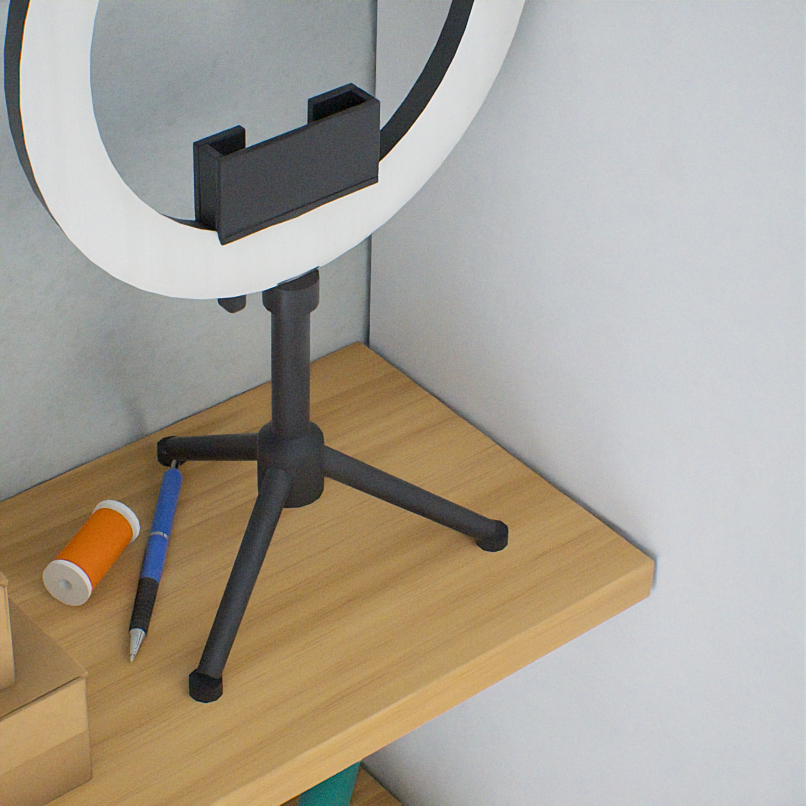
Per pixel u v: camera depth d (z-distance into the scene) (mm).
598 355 1165
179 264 1014
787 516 1096
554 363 1196
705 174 1054
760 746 1177
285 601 1151
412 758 1462
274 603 1149
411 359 1298
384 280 1290
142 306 1205
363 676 1111
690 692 1207
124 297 1194
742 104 1019
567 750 1319
